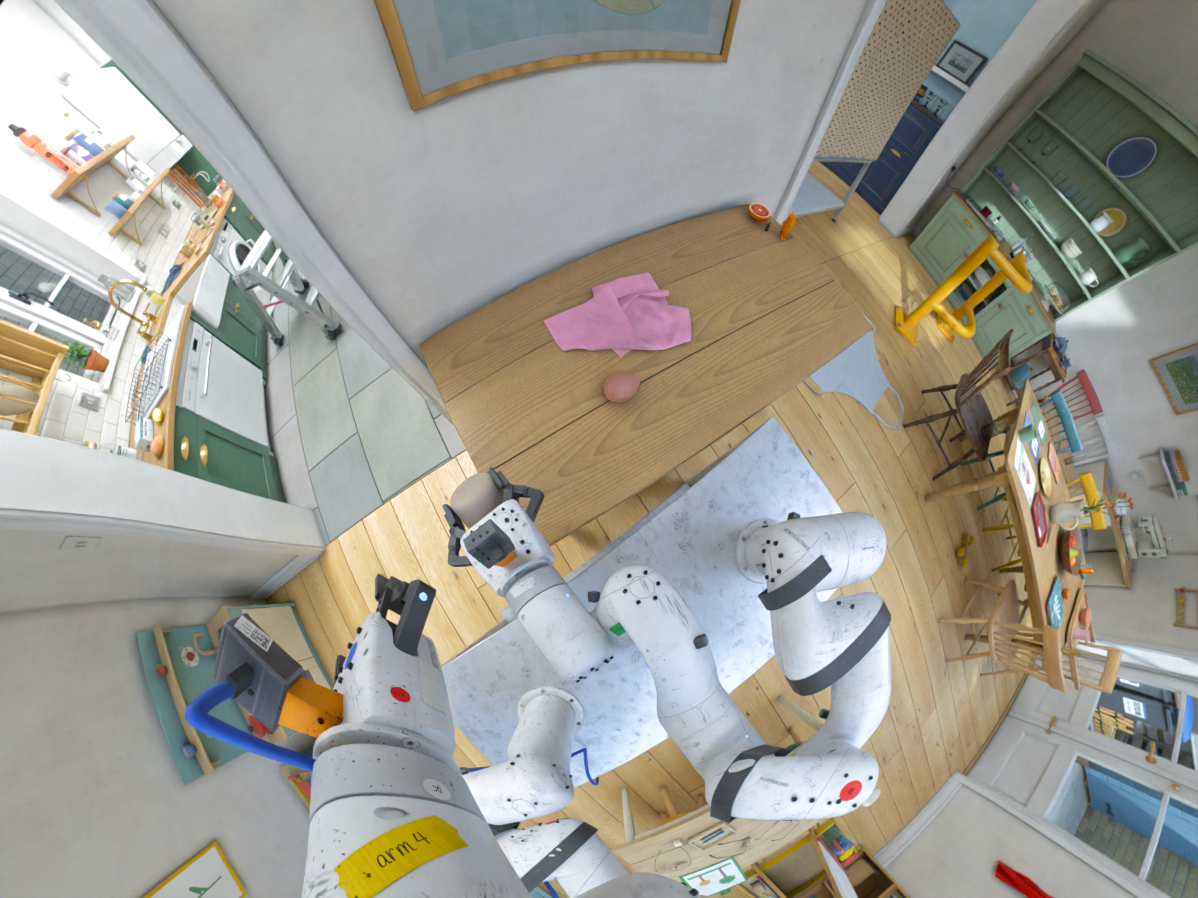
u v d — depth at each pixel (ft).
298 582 4.404
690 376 2.548
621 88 1.374
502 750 1.776
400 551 4.646
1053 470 2.503
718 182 2.671
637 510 4.862
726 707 1.050
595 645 1.199
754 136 2.145
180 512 1.712
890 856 2.319
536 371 2.538
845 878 1.437
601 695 1.910
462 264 2.228
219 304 3.423
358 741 0.284
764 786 0.668
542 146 1.637
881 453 5.112
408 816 0.181
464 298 2.550
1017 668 2.108
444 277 2.233
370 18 0.392
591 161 1.930
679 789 3.760
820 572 1.097
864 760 0.600
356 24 0.385
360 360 5.380
